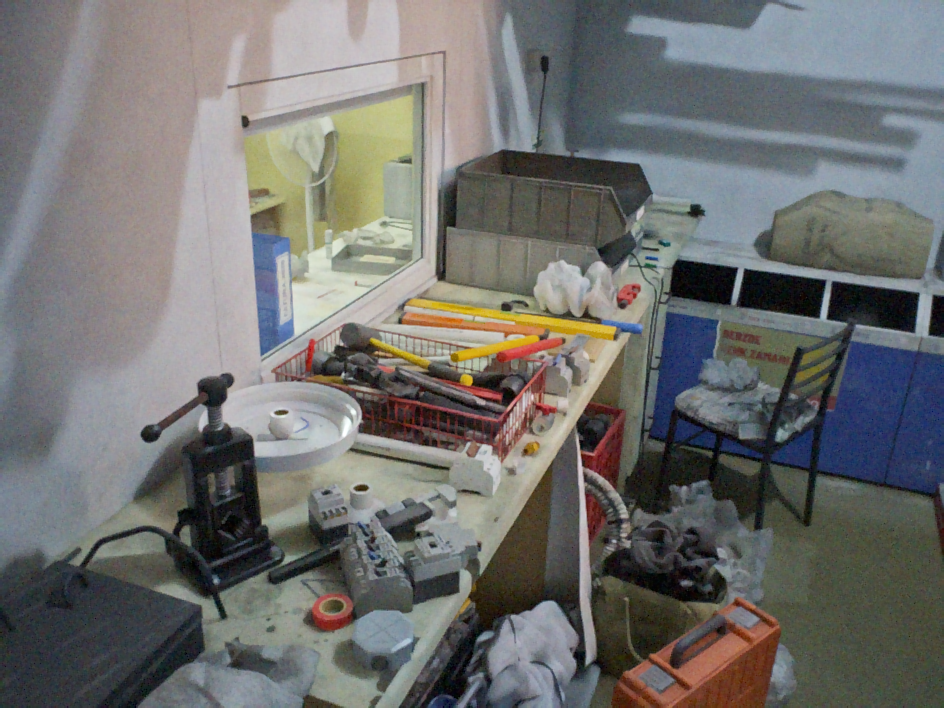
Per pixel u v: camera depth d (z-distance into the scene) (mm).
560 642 2203
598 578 2587
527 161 2787
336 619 1233
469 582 1370
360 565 1294
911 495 3306
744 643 1945
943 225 3328
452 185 2635
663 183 3656
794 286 3606
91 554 1271
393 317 2361
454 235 2565
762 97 3394
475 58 2628
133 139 1374
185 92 1466
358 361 1722
